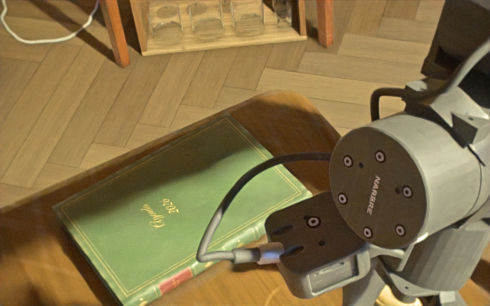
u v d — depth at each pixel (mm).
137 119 2137
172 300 861
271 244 499
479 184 455
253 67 2218
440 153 438
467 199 452
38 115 2179
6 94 2240
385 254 517
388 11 2309
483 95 467
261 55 2245
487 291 1736
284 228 512
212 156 953
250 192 916
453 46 469
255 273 872
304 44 2256
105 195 932
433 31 2242
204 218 899
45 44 2353
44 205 955
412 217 438
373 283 622
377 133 440
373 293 627
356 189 460
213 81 2199
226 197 503
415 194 433
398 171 437
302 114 1007
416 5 2314
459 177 442
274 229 510
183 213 906
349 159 458
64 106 2191
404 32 2250
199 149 962
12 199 2009
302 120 1001
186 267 862
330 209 513
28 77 2274
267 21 2310
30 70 2291
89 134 2120
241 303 851
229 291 861
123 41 2214
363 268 503
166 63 2259
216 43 2272
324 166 953
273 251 496
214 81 2199
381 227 455
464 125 443
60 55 2319
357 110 2088
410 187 434
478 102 460
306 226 508
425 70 494
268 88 2164
